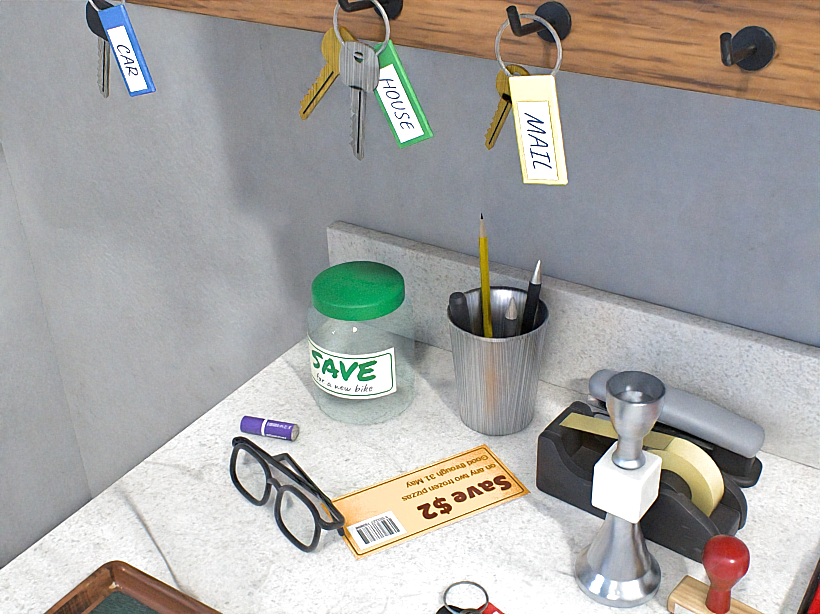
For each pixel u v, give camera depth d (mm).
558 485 781
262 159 1025
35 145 1226
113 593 711
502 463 828
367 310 827
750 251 780
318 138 971
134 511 795
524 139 456
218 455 851
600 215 839
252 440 867
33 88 1178
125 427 1410
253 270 1110
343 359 844
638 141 790
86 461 1516
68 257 1296
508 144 857
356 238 974
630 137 792
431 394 916
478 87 847
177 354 1261
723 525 730
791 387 790
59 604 681
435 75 865
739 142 746
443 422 880
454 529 766
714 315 823
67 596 686
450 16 476
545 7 446
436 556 743
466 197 906
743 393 816
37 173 1250
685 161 776
